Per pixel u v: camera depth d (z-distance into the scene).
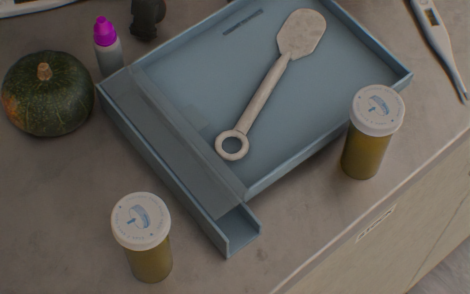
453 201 0.947
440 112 0.624
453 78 0.641
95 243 0.564
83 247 0.562
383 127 0.517
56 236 0.566
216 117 0.596
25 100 0.570
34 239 0.565
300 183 0.590
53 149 0.603
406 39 0.661
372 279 0.945
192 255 0.560
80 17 0.669
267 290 0.548
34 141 0.606
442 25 0.656
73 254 0.560
